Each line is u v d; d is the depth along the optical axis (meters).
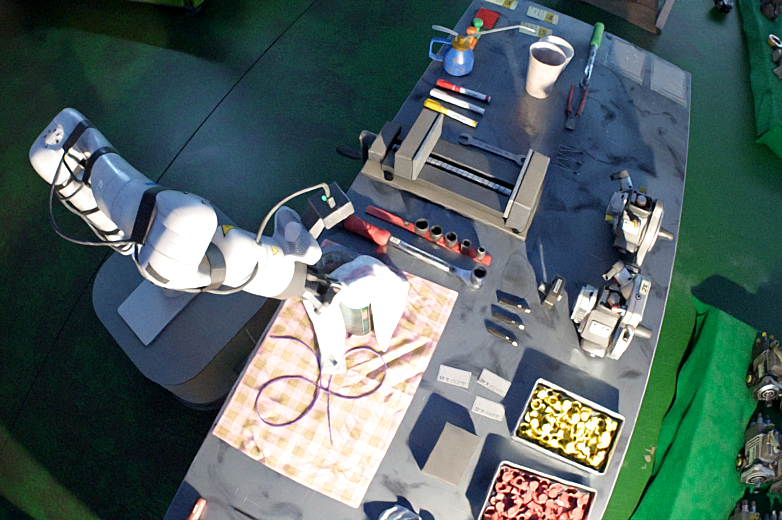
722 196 1.835
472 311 1.022
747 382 1.325
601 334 0.918
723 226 1.770
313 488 0.869
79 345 1.531
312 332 0.999
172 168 1.846
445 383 0.959
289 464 0.886
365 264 0.850
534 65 1.187
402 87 2.022
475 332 1.003
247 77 2.055
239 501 0.852
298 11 2.262
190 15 2.281
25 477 1.307
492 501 0.846
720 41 2.350
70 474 1.333
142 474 1.359
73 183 0.686
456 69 1.283
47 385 1.461
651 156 1.209
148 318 1.258
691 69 2.190
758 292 1.642
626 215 1.015
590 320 0.920
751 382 1.300
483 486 0.873
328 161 1.854
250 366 0.966
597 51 1.385
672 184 1.173
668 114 1.284
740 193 1.848
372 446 0.905
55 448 1.367
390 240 1.058
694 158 1.917
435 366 0.973
